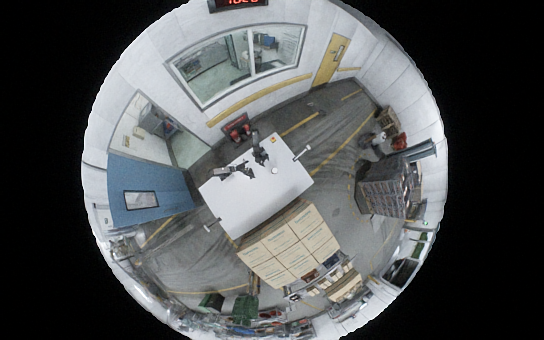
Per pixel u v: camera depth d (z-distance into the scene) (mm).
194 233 2128
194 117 1268
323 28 515
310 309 1543
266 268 1015
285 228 1097
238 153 2406
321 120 2531
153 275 1570
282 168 1491
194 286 1778
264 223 1580
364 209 2098
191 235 2117
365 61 1590
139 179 837
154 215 875
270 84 1596
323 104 2618
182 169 2155
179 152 2433
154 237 2029
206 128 1644
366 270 1745
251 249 1059
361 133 2497
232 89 1294
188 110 1093
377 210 1760
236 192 1448
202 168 2364
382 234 1977
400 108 1509
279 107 2522
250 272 1546
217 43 2210
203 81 2838
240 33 1399
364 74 2188
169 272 1799
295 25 519
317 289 1161
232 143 2384
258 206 1420
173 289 1570
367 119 2591
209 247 2080
